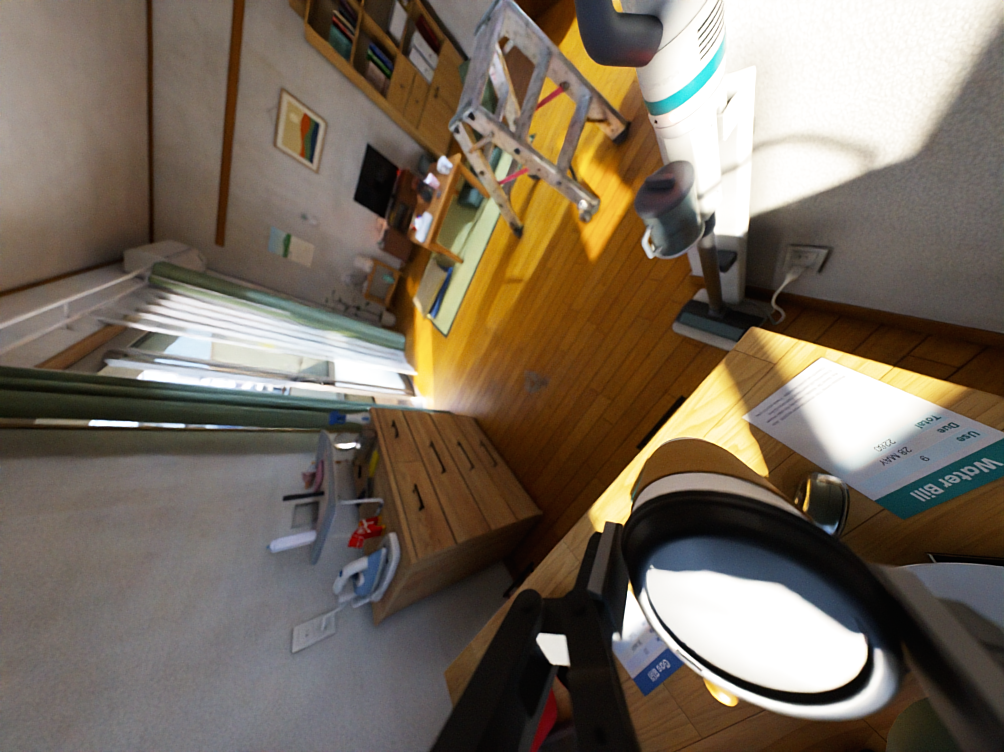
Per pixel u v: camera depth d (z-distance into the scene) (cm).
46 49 130.1
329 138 270.1
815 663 6.3
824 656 6.2
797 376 29.4
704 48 25.1
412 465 111.9
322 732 66.8
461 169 195.8
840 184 40.9
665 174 35.5
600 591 8.4
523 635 7.9
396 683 80.6
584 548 45.0
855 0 25.3
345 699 73.2
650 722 34.6
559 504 124.3
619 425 108.5
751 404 31.9
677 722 32.6
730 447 32.8
